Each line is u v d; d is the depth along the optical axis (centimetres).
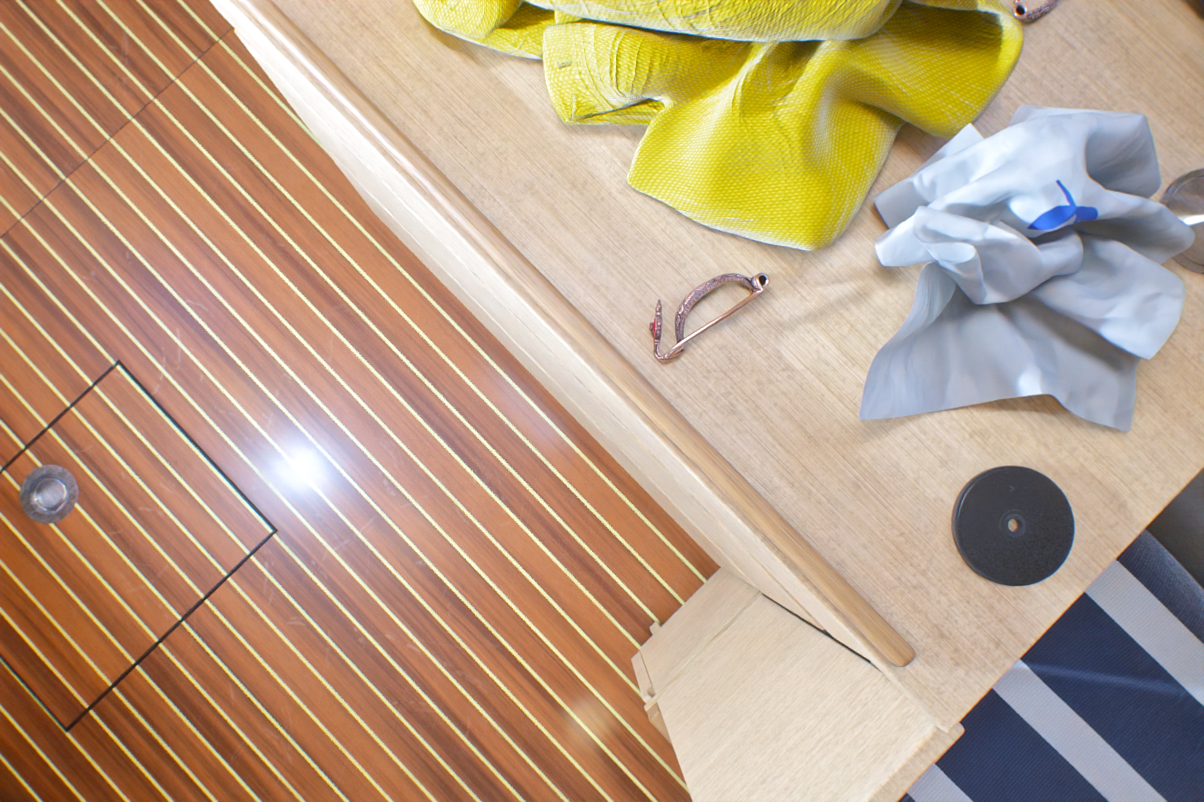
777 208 43.7
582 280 46.4
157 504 126.9
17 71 133.1
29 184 131.4
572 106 45.6
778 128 41.9
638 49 41.0
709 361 46.0
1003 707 66.9
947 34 43.9
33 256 130.4
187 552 126.2
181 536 126.4
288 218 130.9
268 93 132.7
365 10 47.9
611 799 122.8
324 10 47.9
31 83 132.9
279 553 126.2
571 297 46.3
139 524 126.6
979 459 45.5
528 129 47.2
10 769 123.3
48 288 129.9
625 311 46.2
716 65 42.2
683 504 83.2
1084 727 66.8
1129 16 47.7
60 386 128.5
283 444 127.7
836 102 44.1
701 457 43.7
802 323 46.2
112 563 126.1
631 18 40.4
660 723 88.4
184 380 128.6
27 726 123.9
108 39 133.6
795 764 55.1
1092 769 66.4
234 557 126.1
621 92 42.8
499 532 126.4
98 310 129.6
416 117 47.3
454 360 128.8
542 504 126.8
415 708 124.1
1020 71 47.5
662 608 125.3
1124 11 47.8
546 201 46.8
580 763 123.3
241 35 73.9
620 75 41.9
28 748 123.6
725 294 46.3
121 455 127.5
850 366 45.9
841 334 46.1
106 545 126.3
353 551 126.2
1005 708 66.9
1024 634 44.6
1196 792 66.3
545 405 128.1
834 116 44.2
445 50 47.6
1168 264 46.4
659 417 44.0
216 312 129.5
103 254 130.4
